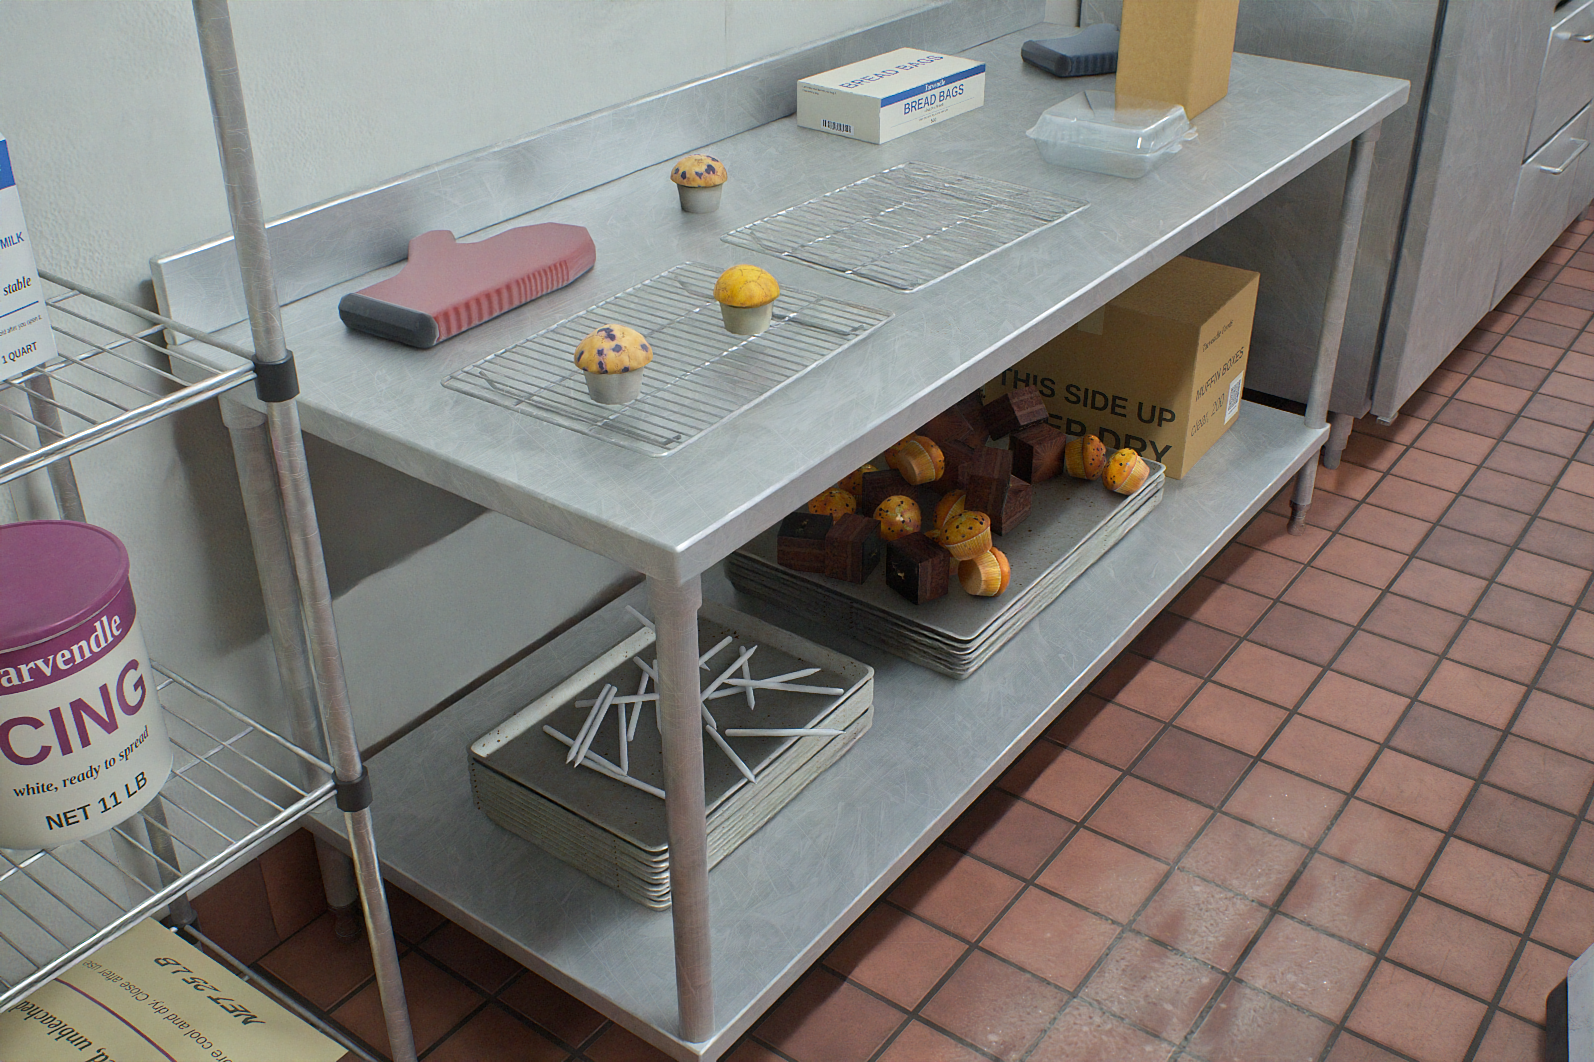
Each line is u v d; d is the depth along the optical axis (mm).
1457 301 3372
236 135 1190
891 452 2680
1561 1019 1917
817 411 1564
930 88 2399
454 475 1485
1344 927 2188
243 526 1916
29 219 1576
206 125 1708
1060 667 2320
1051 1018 2051
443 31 1935
